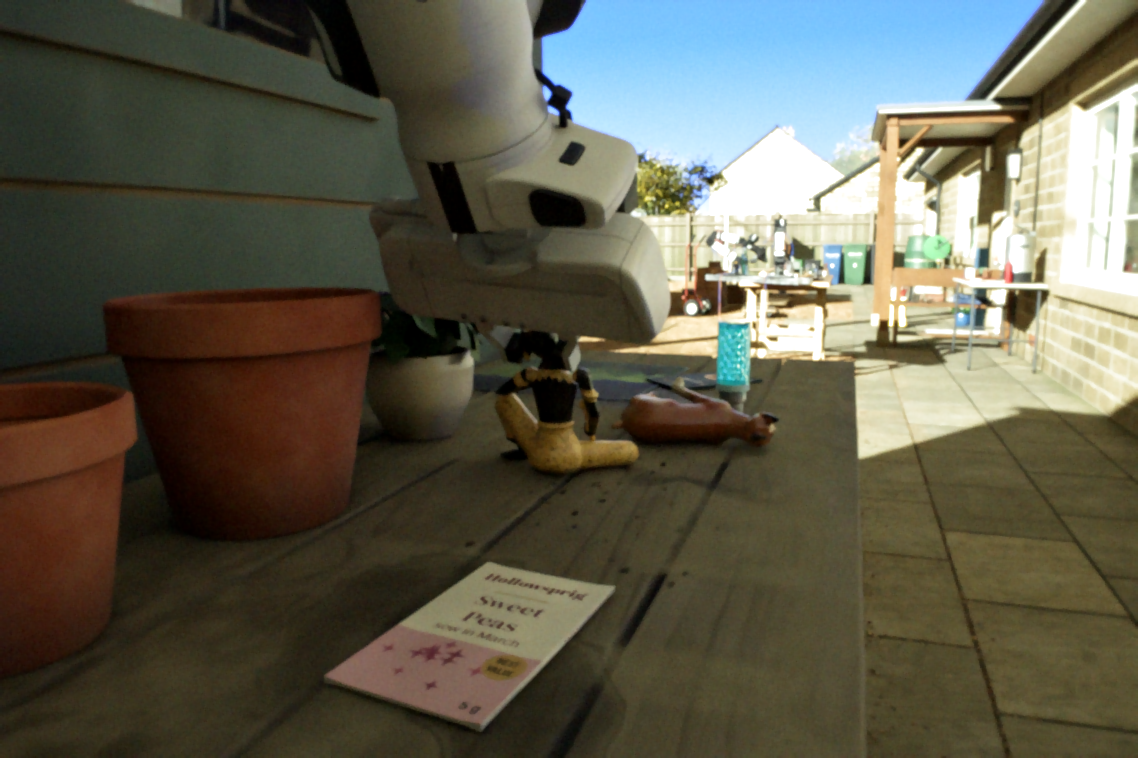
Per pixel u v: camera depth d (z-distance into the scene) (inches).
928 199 595.90
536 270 19.08
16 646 11.79
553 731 10.72
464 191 16.71
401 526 18.73
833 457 24.36
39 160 19.46
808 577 15.61
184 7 60.05
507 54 15.13
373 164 33.74
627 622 14.01
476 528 18.58
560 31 19.70
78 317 20.87
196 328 15.83
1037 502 121.99
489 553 17.06
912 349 300.60
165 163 23.30
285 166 28.44
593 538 17.88
